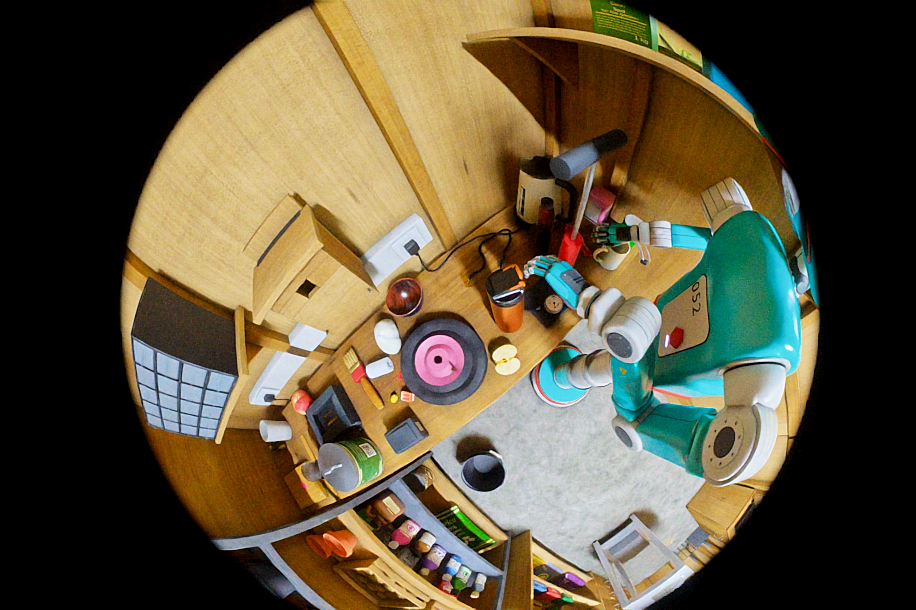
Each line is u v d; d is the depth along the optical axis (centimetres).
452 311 64.1
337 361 66.7
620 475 95.6
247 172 18.5
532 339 56.7
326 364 67.3
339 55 11.9
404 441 48.9
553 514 96.2
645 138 32.8
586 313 24.0
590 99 35.5
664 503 69.4
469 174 57.1
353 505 48.8
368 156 35.4
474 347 54.6
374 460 48.2
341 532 37.3
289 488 49.2
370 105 24.6
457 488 117.2
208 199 14.0
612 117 35.8
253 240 25.3
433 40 17.7
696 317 16.6
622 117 33.1
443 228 63.0
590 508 91.0
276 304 27.1
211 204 15.3
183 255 13.6
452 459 126.0
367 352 65.3
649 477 86.7
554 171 18.4
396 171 42.8
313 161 27.9
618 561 47.7
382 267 58.3
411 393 55.9
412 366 56.4
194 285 19.2
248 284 33.1
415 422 51.5
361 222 47.2
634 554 42.5
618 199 59.2
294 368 57.6
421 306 61.4
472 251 69.9
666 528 53.0
